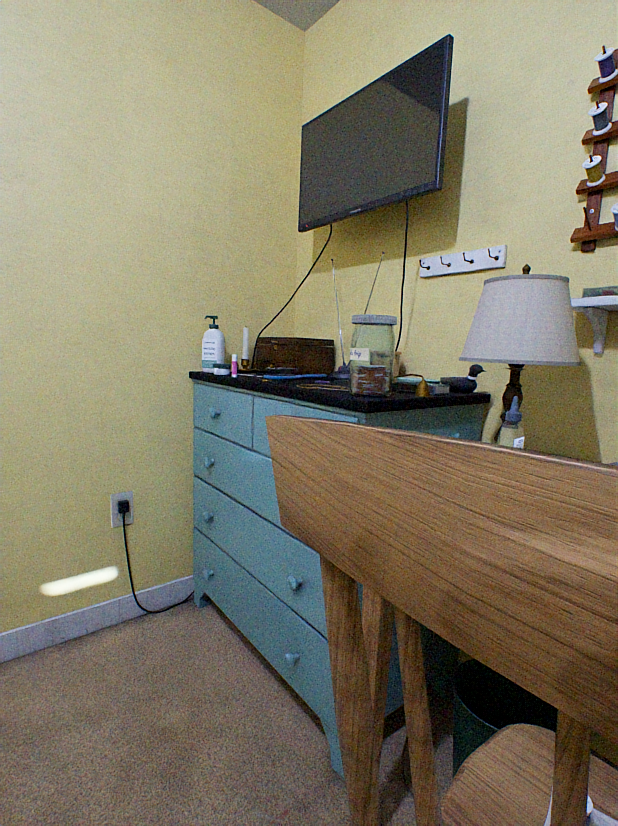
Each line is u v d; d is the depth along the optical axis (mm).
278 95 1566
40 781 921
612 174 855
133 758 983
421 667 224
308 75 1595
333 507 242
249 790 923
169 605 1560
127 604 1462
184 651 1335
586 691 146
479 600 172
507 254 1047
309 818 872
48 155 1167
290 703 1156
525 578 154
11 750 988
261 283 1629
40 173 1161
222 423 1300
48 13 1124
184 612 1530
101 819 853
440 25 1153
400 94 1059
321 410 940
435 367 1228
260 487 1144
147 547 1493
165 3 1293
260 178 1567
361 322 852
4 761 961
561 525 140
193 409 1468
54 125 1166
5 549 1230
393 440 192
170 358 1452
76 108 1191
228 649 1353
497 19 1032
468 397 1022
